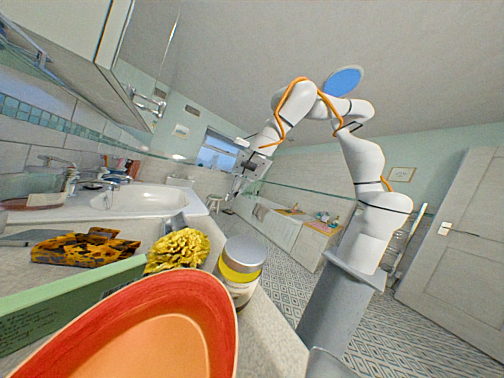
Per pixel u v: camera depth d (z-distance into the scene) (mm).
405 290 964
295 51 774
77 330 81
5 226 180
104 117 475
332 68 827
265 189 2850
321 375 79
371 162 330
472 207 857
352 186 1560
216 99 1468
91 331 94
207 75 1128
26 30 163
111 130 552
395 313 851
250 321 138
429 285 900
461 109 916
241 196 2362
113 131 571
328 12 580
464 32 550
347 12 567
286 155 2626
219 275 138
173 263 166
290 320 656
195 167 1890
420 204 1121
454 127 1098
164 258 171
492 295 737
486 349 707
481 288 765
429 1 491
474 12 494
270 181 2792
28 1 156
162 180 1664
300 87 201
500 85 716
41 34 167
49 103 275
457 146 1060
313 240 1151
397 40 623
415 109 1003
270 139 260
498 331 697
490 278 754
